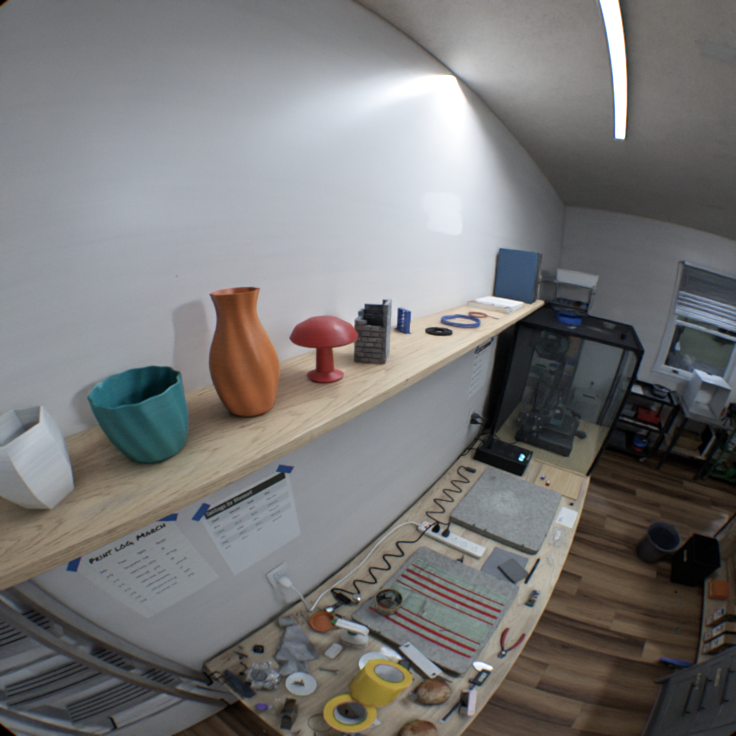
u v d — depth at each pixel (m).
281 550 0.684
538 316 1.547
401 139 0.572
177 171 0.292
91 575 0.295
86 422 0.295
